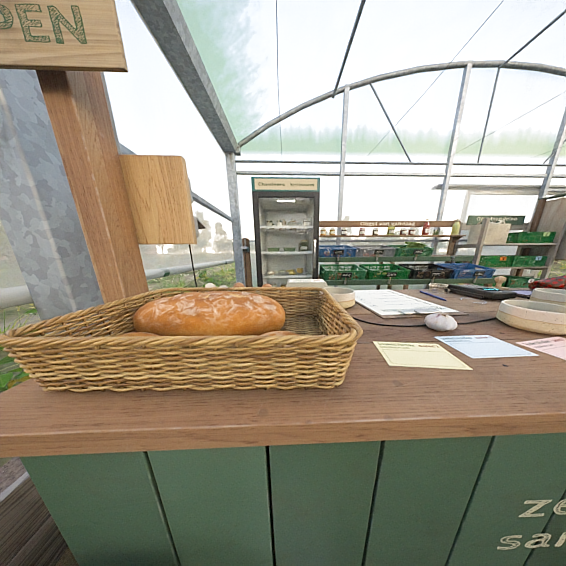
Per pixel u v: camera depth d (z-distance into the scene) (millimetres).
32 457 206
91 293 531
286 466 225
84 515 234
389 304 540
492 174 2317
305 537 264
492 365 254
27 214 425
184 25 979
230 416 177
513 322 372
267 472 236
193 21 1026
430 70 2020
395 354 281
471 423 178
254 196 1625
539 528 282
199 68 1181
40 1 236
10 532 424
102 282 364
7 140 387
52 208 445
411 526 267
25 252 446
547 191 2380
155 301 320
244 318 297
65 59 252
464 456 233
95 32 246
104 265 356
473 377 230
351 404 190
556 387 212
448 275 1887
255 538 260
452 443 226
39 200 422
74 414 180
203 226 521
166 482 224
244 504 241
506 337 337
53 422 172
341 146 2175
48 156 440
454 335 346
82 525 239
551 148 2305
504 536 284
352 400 195
